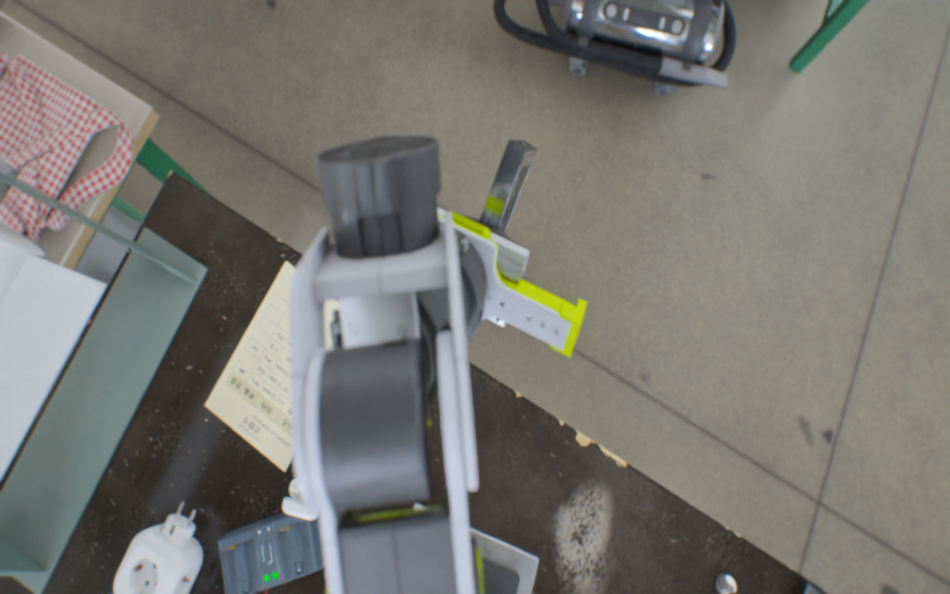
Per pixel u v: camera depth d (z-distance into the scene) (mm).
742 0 1794
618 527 734
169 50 1769
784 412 1544
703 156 1692
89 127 814
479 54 1761
